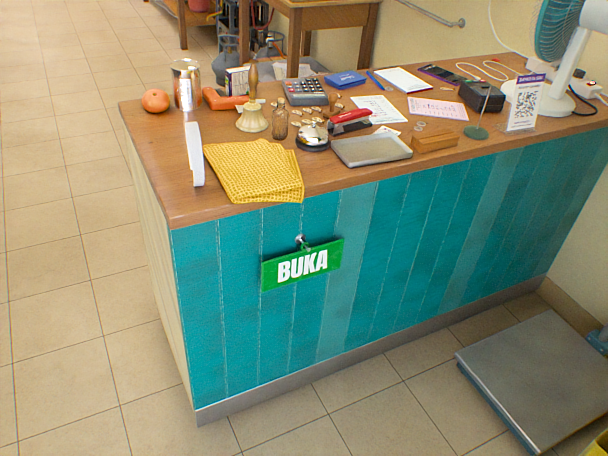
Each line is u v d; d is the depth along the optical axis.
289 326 1.353
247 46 3.086
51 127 2.807
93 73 3.423
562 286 1.939
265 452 1.448
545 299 2.025
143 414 1.509
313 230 1.152
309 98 1.317
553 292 1.979
